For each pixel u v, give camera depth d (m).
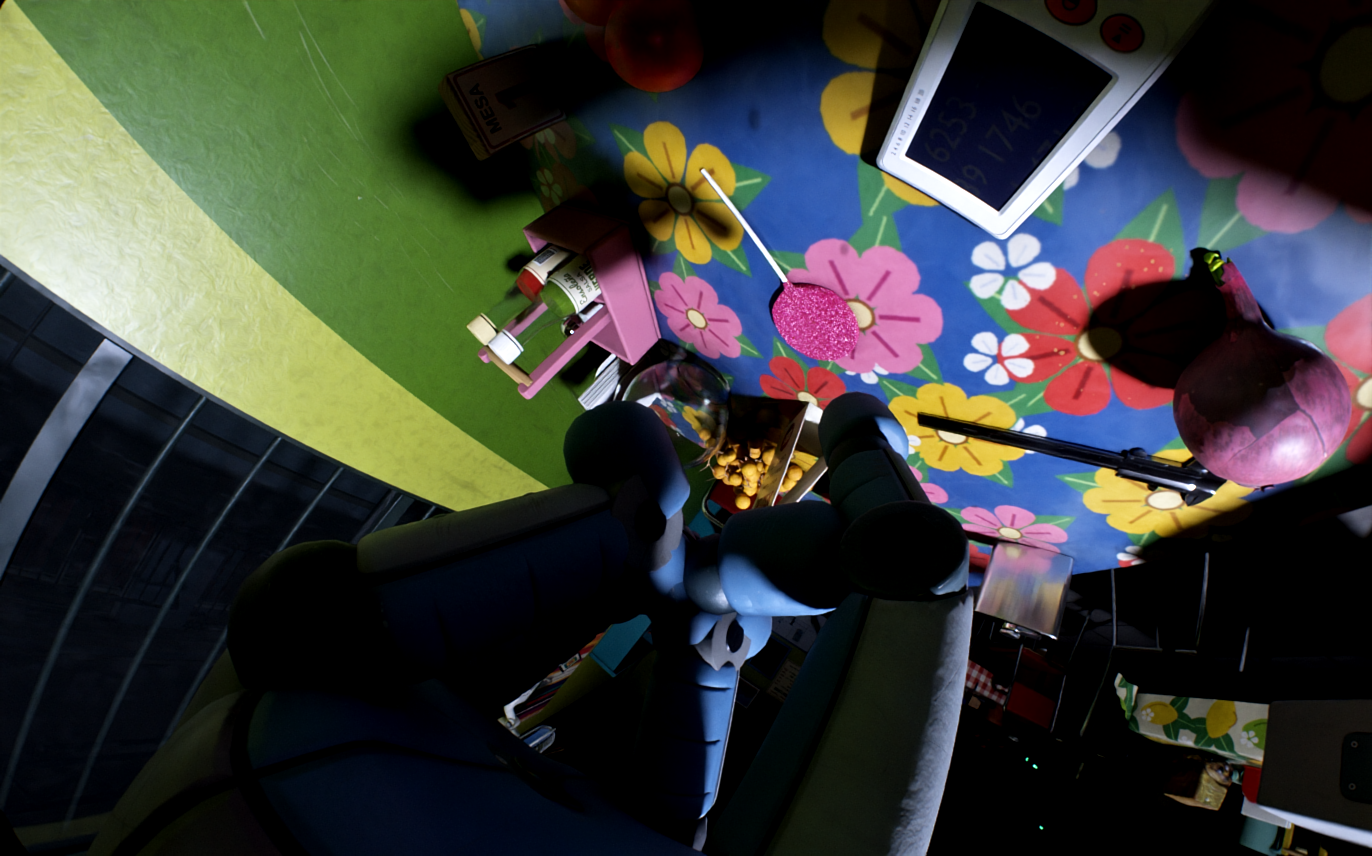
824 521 0.060
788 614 0.060
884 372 0.262
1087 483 0.186
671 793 0.052
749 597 0.060
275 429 0.290
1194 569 0.648
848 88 0.124
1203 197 0.055
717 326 0.362
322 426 0.317
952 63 0.080
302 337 0.262
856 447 0.078
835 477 0.075
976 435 0.237
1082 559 0.238
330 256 0.254
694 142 0.199
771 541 0.061
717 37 0.132
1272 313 0.051
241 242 0.171
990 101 0.082
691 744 0.059
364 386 0.353
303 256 0.229
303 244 0.224
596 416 0.067
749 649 0.085
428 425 0.466
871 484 0.062
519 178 0.401
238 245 0.169
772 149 0.175
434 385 0.448
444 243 0.364
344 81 0.176
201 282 0.151
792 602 0.057
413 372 0.409
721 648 0.073
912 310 0.203
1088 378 0.144
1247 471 0.055
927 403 0.254
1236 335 0.059
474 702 0.059
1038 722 1.046
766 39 0.123
